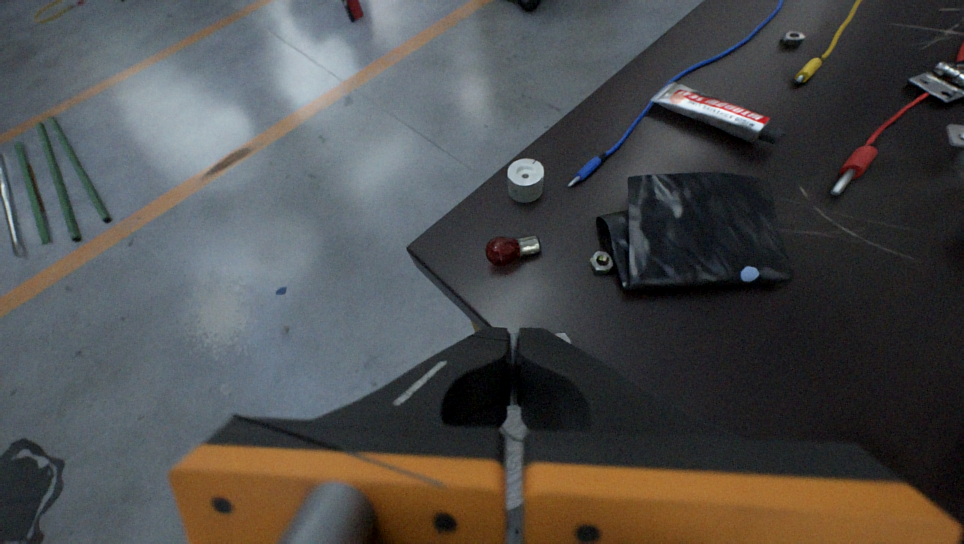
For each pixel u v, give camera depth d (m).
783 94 0.344
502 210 0.319
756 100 0.345
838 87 0.339
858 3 0.391
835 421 0.210
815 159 0.303
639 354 0.243
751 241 0.247
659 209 0.265
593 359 0.089
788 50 0.374
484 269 0.292
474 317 0.286
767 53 0.376
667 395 0.229
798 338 0.235
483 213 0.321
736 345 0.238
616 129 0.350
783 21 0.398
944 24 0.363
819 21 0.390
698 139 0.330
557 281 0.278
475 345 0.100
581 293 0.271
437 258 0.303
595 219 0.302
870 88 0.333
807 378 0.223
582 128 0.357
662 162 0.322
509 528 0.863
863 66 0.348
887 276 0.247
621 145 0.339
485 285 0.285
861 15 0.386
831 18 0.390
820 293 0.248
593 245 0.290
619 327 0.254
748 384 0.226
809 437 0.208
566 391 0.081
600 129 0.353
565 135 0.355
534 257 0.291
